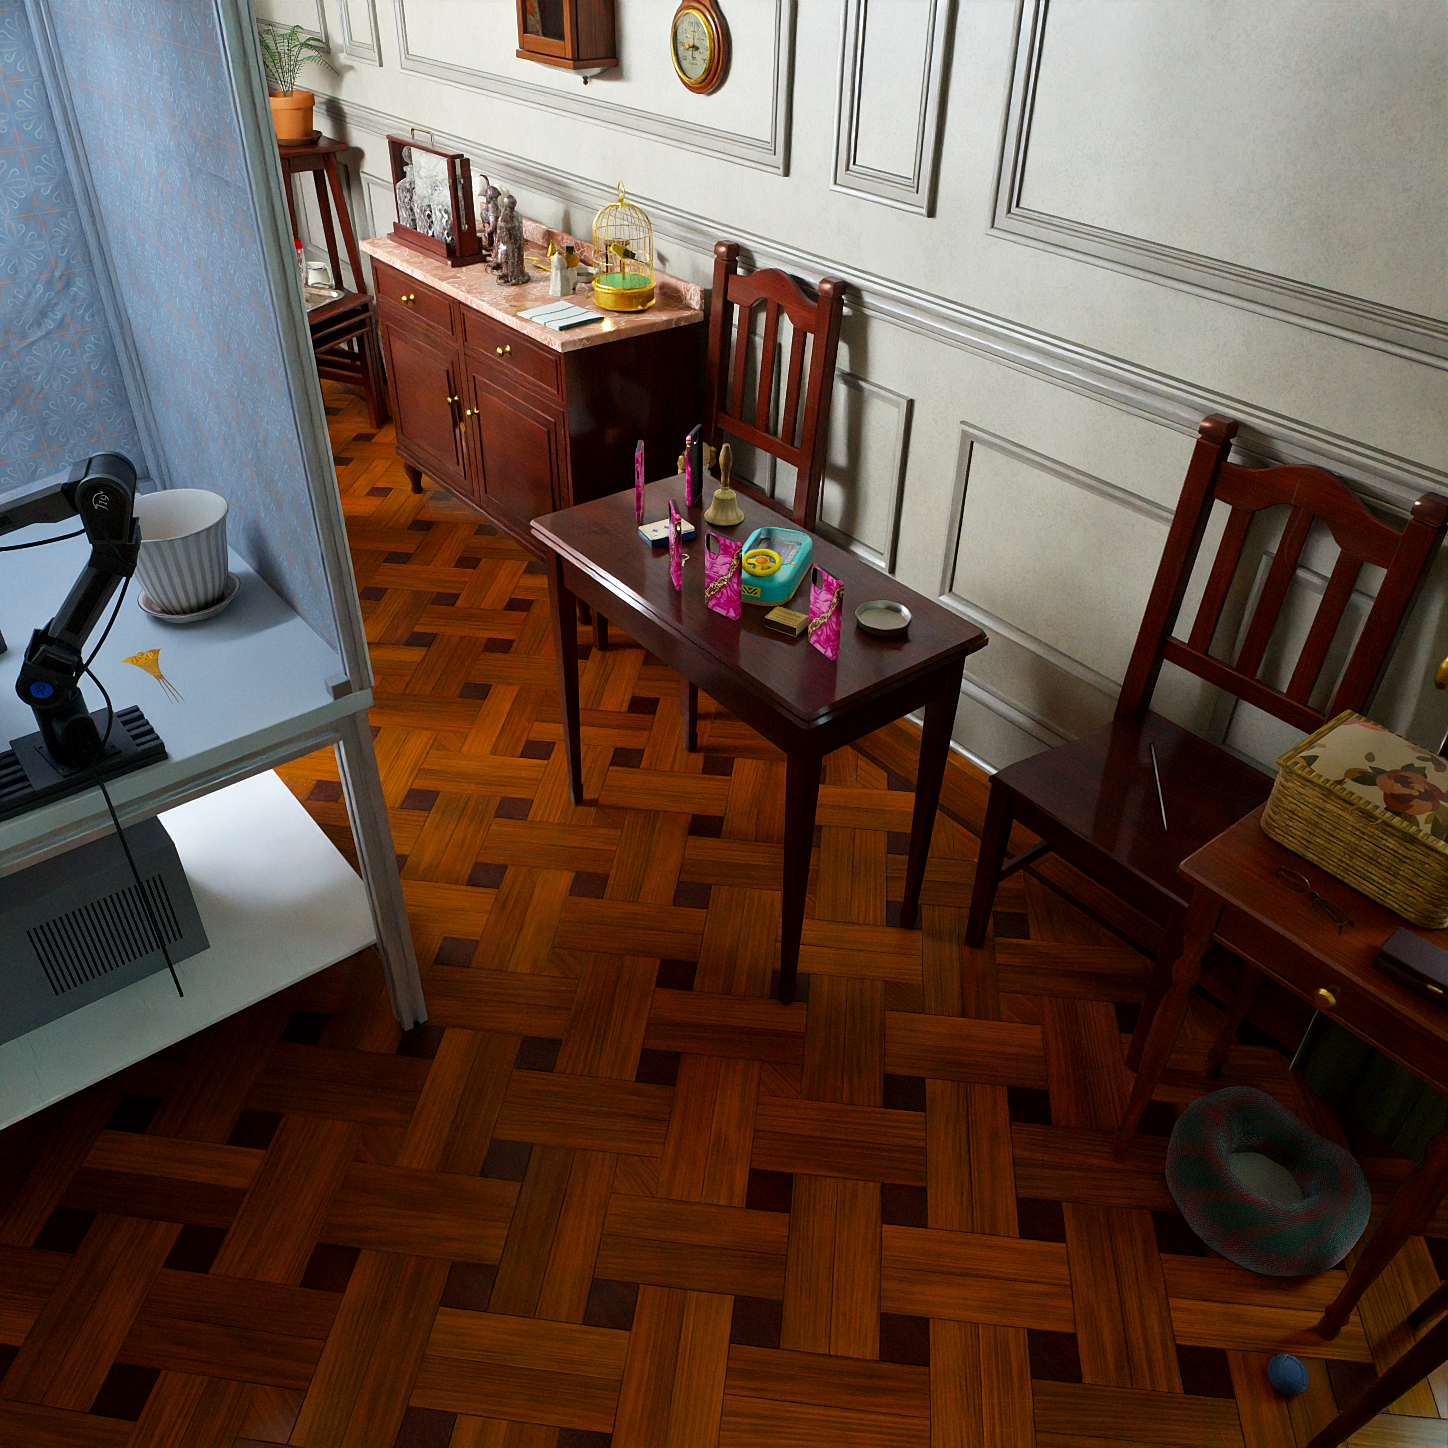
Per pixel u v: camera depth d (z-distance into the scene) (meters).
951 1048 2.266
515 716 3.107
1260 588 2.201
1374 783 1.594
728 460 2.349
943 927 2.525
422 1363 1.762
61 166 1.998
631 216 3.120
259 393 1.719
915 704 2.118
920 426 2.762
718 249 2.983
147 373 2.187
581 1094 2.163
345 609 1.725
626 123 3.208
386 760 2.944
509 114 3.666
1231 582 2.173
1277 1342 1.813
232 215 1.544
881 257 2.669
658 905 2.560
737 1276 1.888
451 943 2.455
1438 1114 1.983
